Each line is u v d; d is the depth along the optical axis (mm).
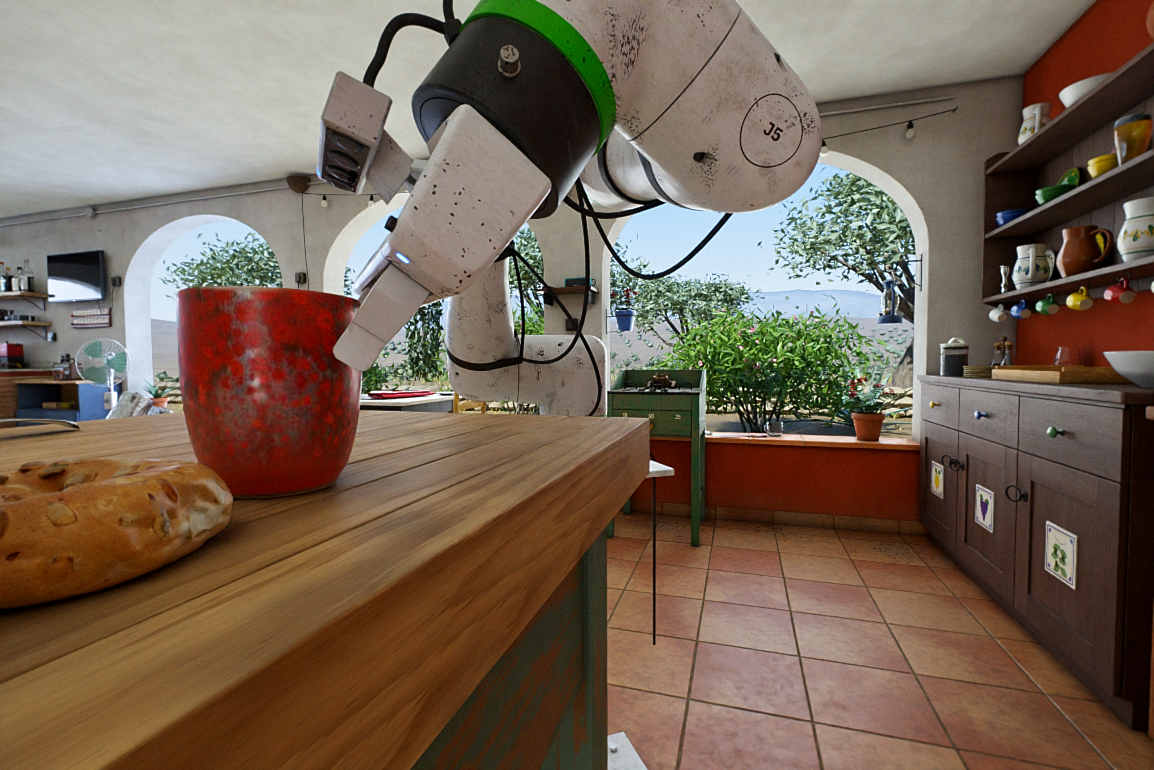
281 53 2441
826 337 5921
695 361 6666
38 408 4774
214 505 182
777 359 6098
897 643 1785
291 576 156
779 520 3085
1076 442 1509
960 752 1287
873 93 2840
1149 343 1826
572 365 986
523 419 575
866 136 2877
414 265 209
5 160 3701
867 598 2120
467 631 194
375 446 395
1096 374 1684
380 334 243
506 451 371
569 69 277
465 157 208
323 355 246
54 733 90
